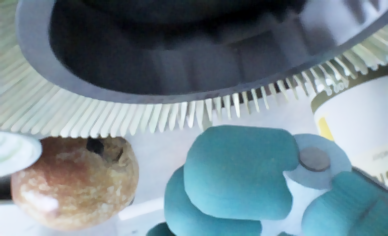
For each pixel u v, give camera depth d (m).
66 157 0.395
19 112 0.225
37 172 0.394
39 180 0.394
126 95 0.213
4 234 0.590
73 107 0.238
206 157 0.102
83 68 0.194
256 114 0.468
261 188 0.101
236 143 0.102
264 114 0.472
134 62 0.217
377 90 0.399
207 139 0.104
